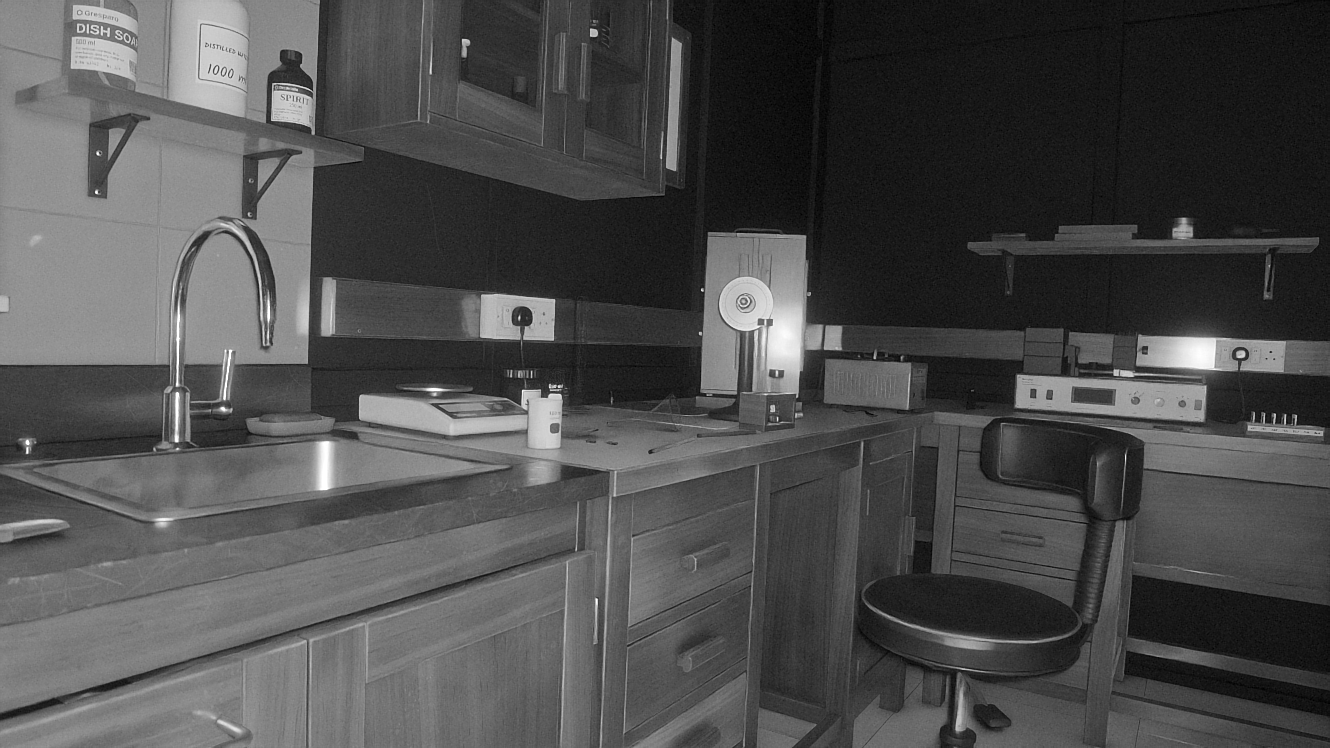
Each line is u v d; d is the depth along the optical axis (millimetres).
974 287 2959
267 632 719
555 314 1869
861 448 1959
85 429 1119
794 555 2098
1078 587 1472
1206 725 2056
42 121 1062
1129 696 2163
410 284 1536
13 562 565
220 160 1266
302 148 1229
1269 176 2487
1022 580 2278
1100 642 2174
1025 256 2866
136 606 625
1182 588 2629
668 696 1289
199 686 650
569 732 1057
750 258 2139
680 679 1317
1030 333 2525
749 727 1536
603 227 2135
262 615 714
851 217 3196
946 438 2380
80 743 578
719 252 2149
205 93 1124
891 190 3112
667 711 1290
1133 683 2622
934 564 2404
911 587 1495
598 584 1140
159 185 1194
